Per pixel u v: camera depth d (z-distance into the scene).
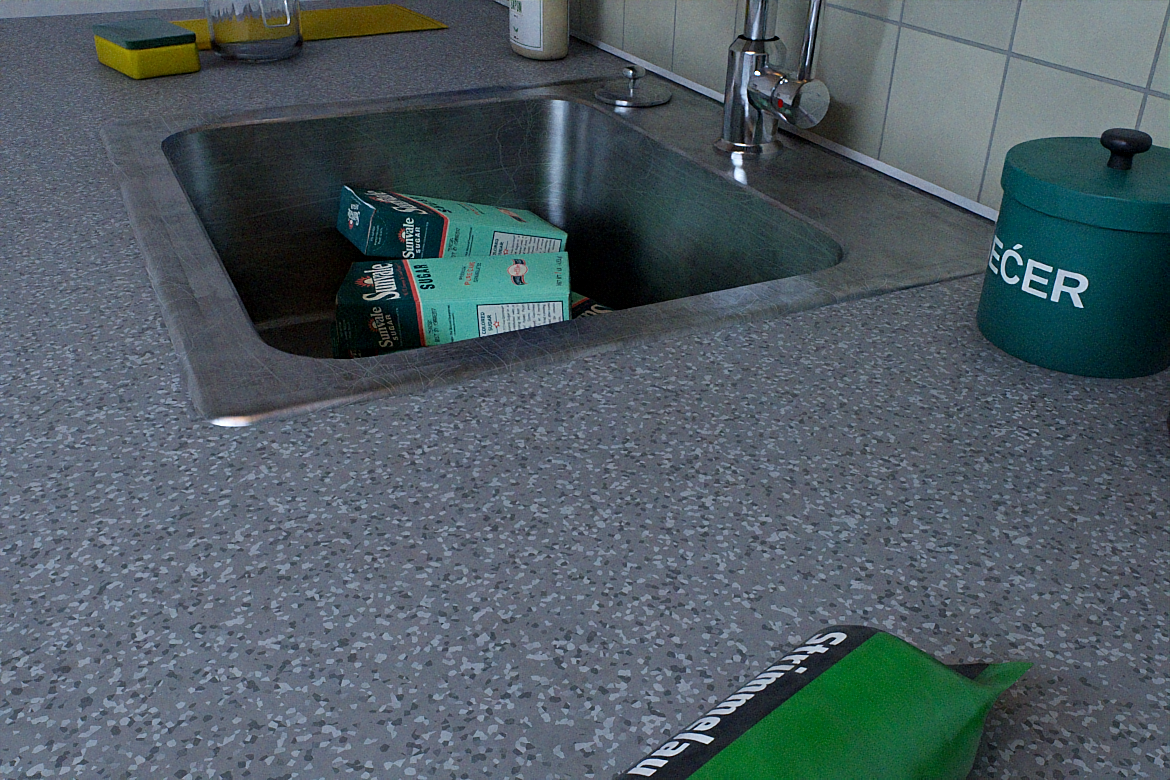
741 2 0.899
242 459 0.438
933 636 0.354
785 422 0.472
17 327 0.539
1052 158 0.520
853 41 0.786
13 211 0.681
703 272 0.810
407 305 0.787
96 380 0.493
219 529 0.397
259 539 0.392
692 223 0.814
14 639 0.345
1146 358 0.509
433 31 1.200
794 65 0.852
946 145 0.724
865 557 0.389
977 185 0.706
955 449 0.455
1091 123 0.619
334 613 0.358
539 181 0.987
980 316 0.553
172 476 0.427
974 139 0.701
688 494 0.422
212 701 0.323
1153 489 0.431
